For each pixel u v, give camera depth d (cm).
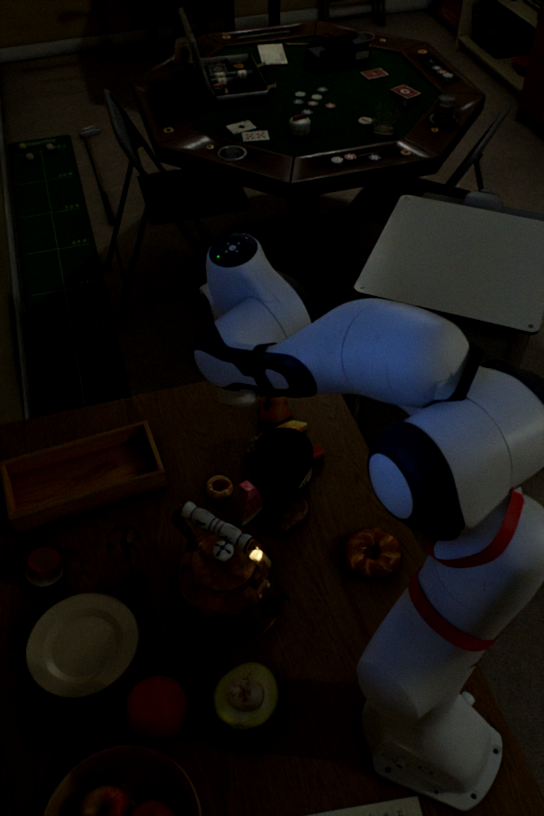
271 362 86.0
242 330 97.3
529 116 398.4
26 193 364.5
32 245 335.1
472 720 111.5
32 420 164.2
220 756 116.5
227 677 119.8
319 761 115.9
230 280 100.1
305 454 153.4
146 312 304.4
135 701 116.4
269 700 117.3
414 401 73.5
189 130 250.6
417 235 189.9
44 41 470.8
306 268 324.1
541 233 190.0
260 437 150.0
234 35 305.2
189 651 128.0
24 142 399.1
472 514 69.5
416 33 498.3
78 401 269.6
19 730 119.2
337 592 135.3
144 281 318.3
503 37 465.0
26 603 134.3
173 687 118.3
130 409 166.3
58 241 337.1
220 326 98.0
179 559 129.1
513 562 69.8
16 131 408.8
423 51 293.3
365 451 157.7
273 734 118.7
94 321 299.7
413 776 113.4
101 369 280.9
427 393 72.4
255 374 89.2
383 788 113.2
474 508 69.1
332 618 131.9
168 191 285.8
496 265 181.1
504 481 69.6
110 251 317.0
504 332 169.1
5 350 247.2
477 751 110.0
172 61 287.9
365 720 118.3
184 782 108.0
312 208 303.1
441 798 111.3
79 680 122.2
